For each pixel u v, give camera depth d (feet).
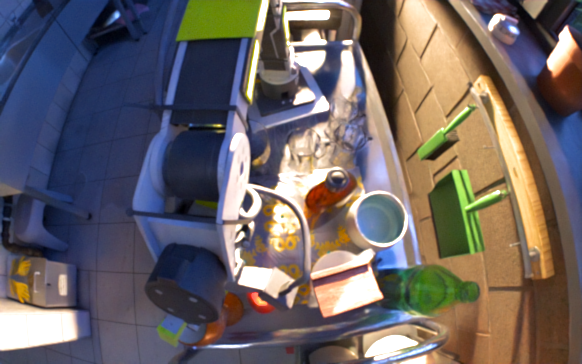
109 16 5.418
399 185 1.866
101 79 5.669
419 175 3.506
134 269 4.091
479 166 2.177
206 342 1.006
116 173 4.713
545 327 1.229
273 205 1.831
